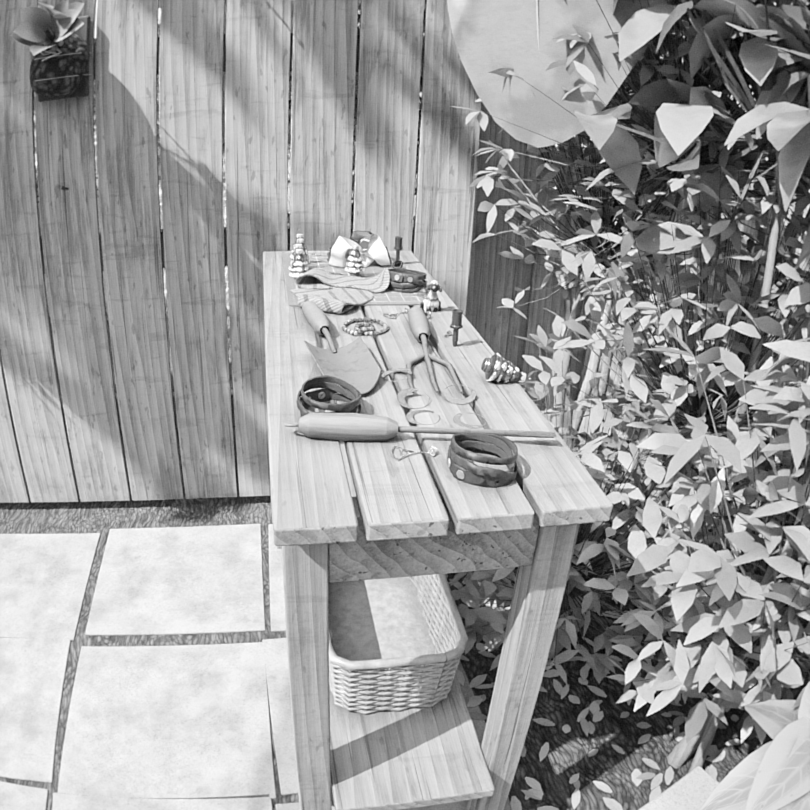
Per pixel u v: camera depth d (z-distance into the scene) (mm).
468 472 681
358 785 852
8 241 1483
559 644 1414
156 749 1151
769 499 781
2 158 1396
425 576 1166
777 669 743
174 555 1679
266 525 1824
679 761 1130
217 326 1669
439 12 1433
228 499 1923
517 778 1143
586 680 1362
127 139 1441
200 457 1812
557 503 661
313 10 1390
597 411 1101
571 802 1087
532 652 788
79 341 1621
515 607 787
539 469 717
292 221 1593
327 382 829
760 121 763
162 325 1643
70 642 1377
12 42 1280
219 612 1509
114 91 1388
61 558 1625
